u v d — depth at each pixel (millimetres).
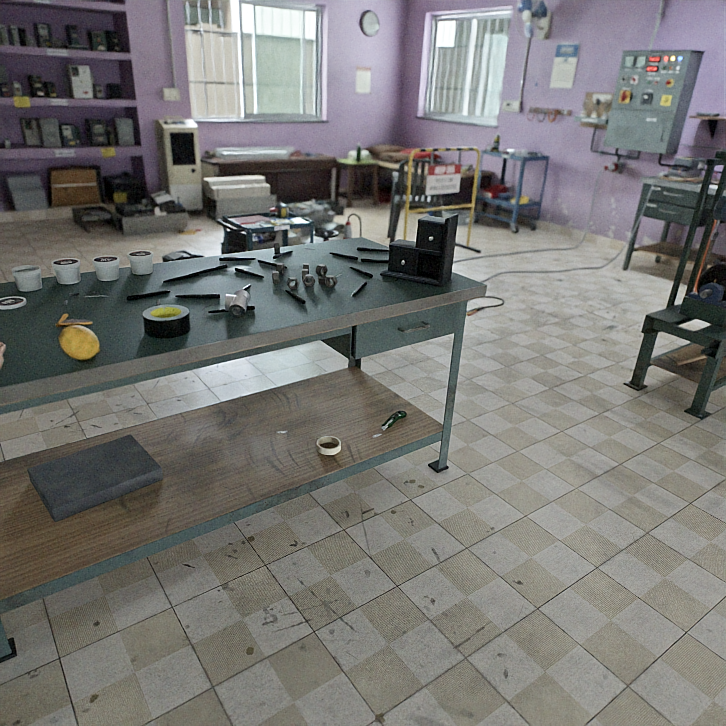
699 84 4923
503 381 3141
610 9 5382
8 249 4946
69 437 2485
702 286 2875
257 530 2029
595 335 3793
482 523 2113
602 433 2708
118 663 1552
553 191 6312
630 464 2491
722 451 2615
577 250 5794
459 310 2051
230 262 2142
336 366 3214
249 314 1686
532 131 6356
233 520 1837
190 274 1959
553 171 6256
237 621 1688
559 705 1501
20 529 1709
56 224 5796
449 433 2326
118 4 5638
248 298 1684
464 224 6582
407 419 2364
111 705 1449
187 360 1473
